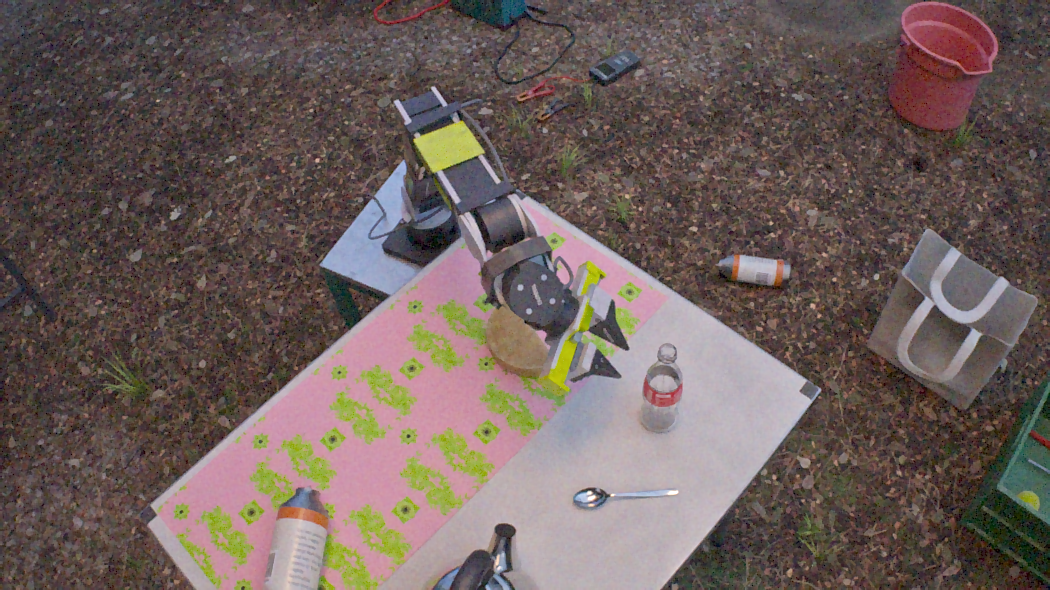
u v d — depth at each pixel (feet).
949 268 5.271
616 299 4.025
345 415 3.733
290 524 3.184
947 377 5.251
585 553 3.276
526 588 2.972
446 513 3.416
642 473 3.474
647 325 3.929
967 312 5.218
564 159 7.624
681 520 3.330
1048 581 4.920
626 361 3.817
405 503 3.454
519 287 2.877
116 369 6.354
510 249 2.917
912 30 7.740
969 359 5.535
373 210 5.115
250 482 3.548
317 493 3.360
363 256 4.895
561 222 4.355
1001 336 5.720
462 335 3.959
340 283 4.938
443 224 4.694
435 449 3.603
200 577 3.281
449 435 3.640
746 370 3.739
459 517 3.408
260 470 3.583
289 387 3.850
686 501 3.379
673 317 3.946
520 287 2.878
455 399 3.750
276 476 3.561
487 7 9.039
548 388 3.098
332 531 3.390
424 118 3.442
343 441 3.652
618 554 3.262
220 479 3.562
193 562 3.325
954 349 5.621
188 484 3.552
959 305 5.907
